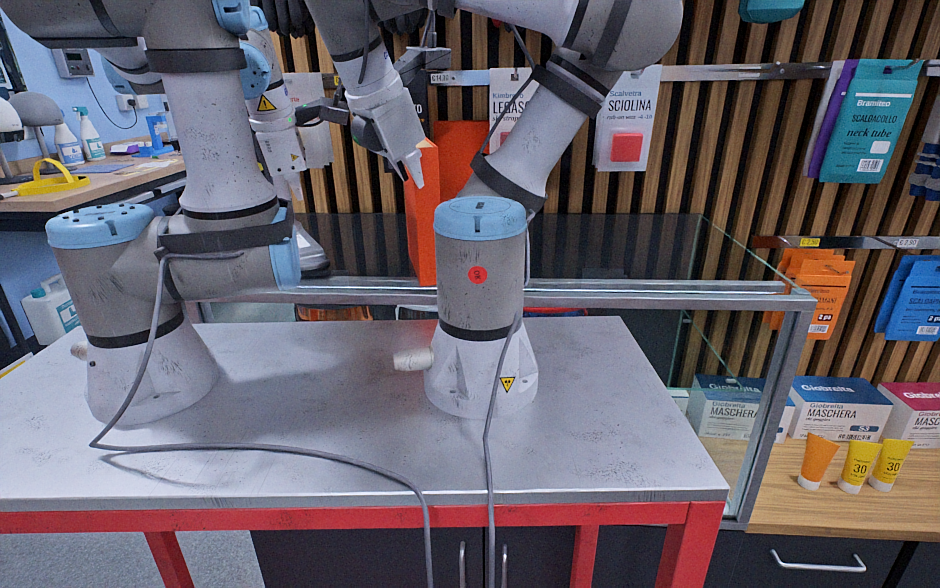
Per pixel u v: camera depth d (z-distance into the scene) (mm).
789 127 1029
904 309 987
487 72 1019
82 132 2488
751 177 1076
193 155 444
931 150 932
